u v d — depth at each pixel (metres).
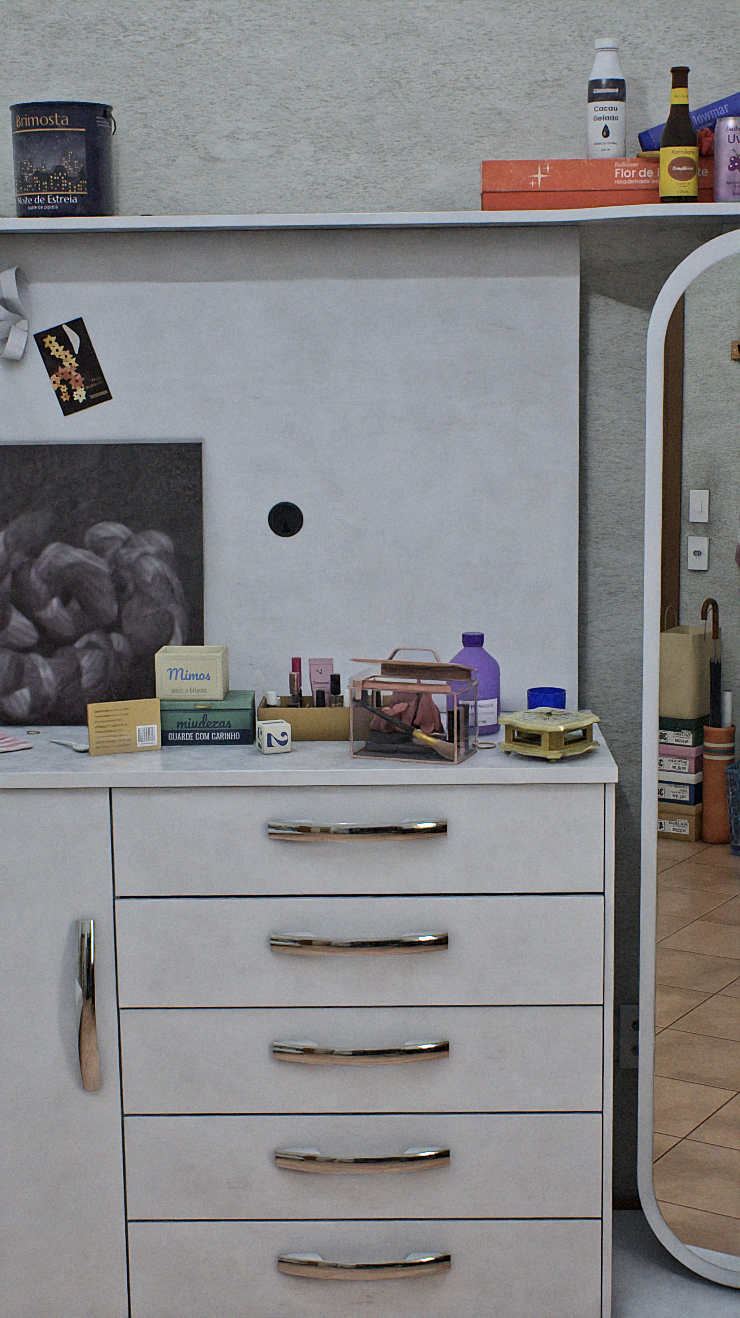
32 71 3.330
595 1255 3.158
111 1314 3.190
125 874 3.065
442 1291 3.173
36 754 3.156
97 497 3.373
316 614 3.425
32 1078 3.124
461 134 3.336
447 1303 3.177
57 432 3.380
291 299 3.335
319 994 3.085
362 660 3.068
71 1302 3.188
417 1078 3.113
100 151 3.189
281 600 3.422
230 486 3.390
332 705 3.264
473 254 3.317
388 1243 3.161
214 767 3.046
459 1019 3.096
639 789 3.522
